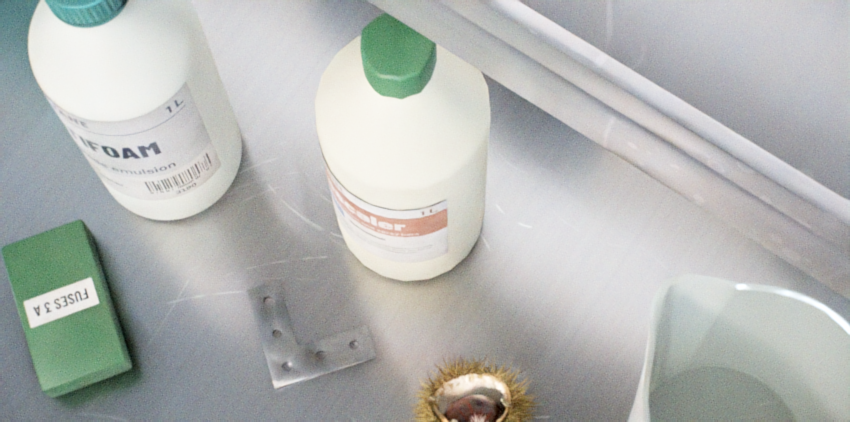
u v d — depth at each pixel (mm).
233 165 872
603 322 857
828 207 362
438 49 705
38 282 850
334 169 735
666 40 393
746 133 384
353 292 866
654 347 851
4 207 888
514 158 889
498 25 387
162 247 878
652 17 395
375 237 792
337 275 869
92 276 850
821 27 393
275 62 913
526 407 814
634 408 841
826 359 847
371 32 660
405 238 782
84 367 833
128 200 855
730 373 846
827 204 362
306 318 862
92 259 854
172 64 725
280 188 887
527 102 900
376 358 853
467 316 860
